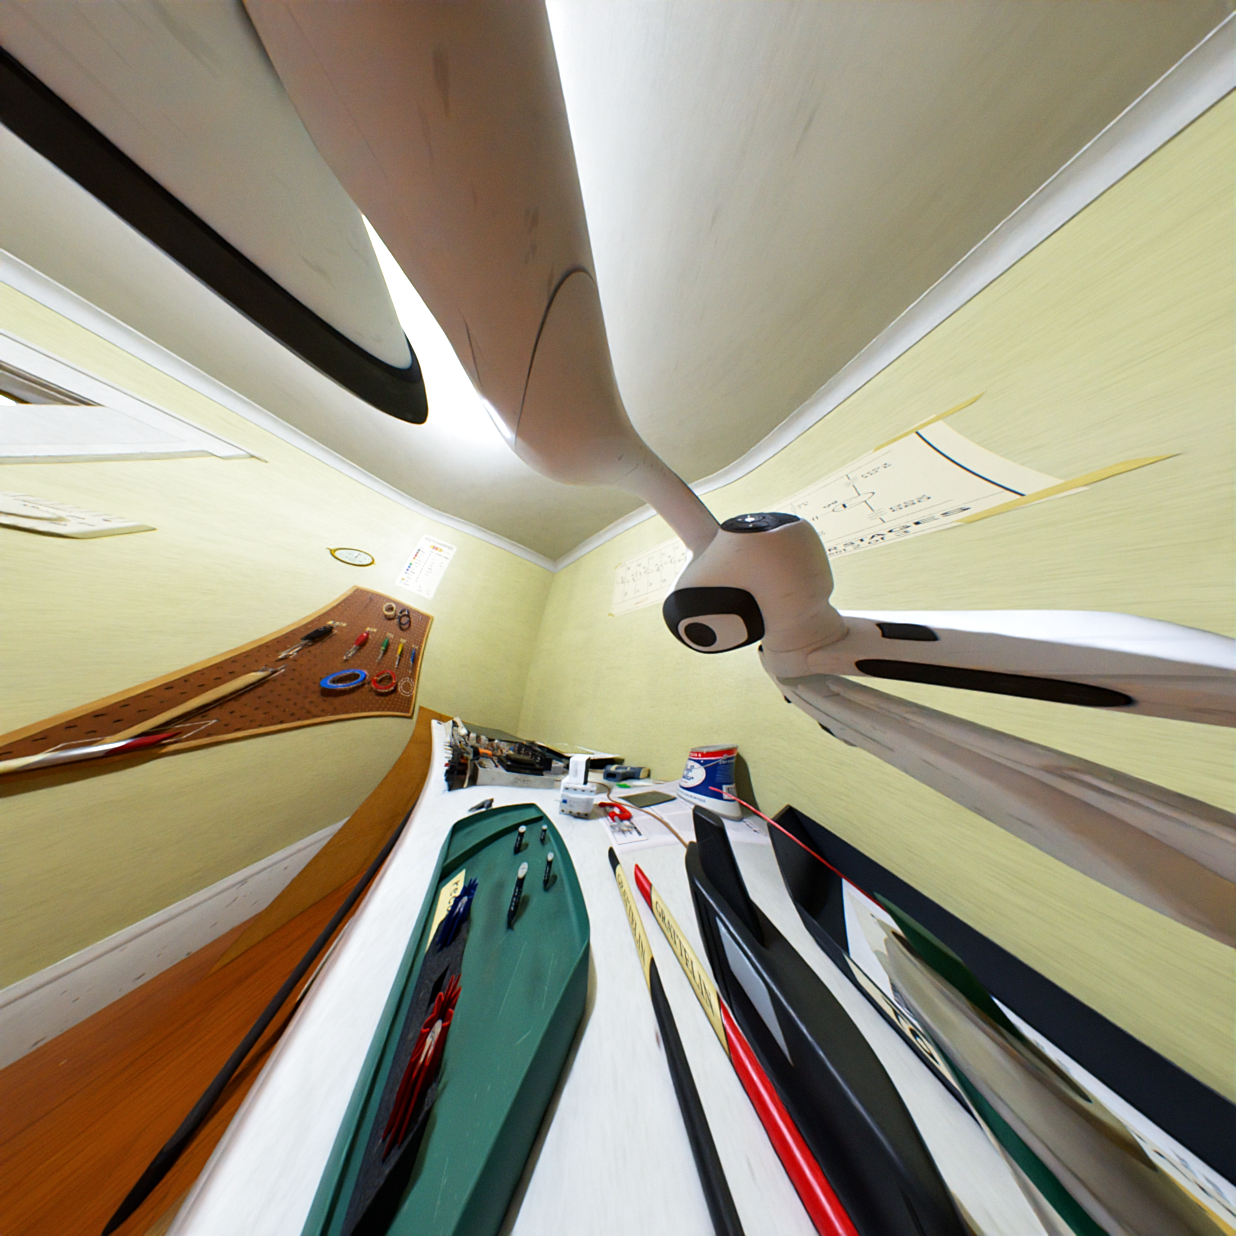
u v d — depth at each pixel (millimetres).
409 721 1232
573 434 136
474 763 481
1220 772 379
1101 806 133
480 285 120
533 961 224
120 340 1219
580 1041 212
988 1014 177
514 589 2105
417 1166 190
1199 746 384
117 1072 853
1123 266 621
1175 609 415
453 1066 202
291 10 116
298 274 135
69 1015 941
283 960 900
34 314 1178
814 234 687
